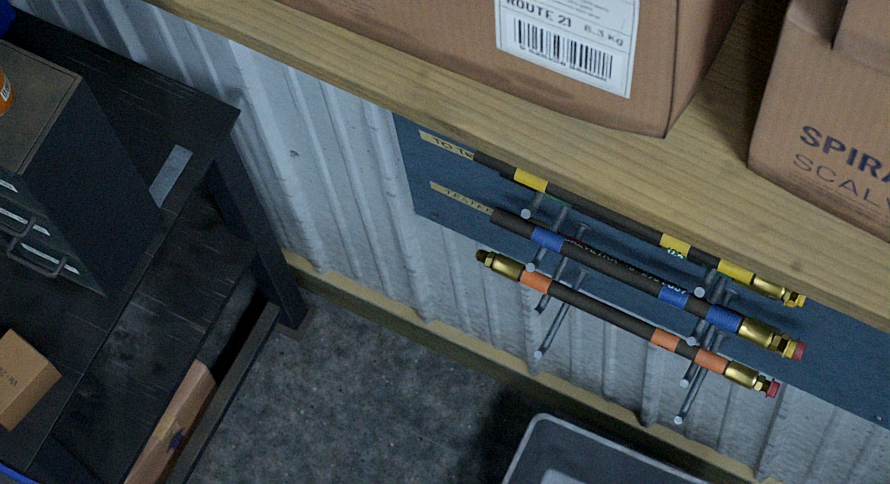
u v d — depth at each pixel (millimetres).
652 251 2562
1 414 2669
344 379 3718
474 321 3475
